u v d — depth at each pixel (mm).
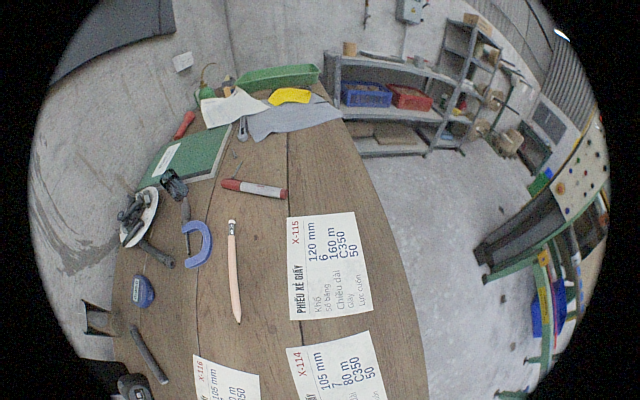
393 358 122
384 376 106
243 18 723
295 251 217
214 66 717
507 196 1275
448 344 553
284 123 417
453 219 1147
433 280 868
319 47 1064
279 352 133
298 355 132
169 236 218
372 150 1464
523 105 1293
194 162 316
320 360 128
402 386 90
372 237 229
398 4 671
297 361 126
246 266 202
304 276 196
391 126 1680
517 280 647
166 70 337
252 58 1041
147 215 230
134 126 256
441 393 291
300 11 773
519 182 1443
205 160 318
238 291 175
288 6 720
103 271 113
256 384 98
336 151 343
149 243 204
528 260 386
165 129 411
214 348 123
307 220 246
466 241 1010
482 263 820
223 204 263
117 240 187
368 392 92
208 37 551
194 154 335
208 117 492
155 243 205
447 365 445
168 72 352
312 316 165
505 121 1722
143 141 306
